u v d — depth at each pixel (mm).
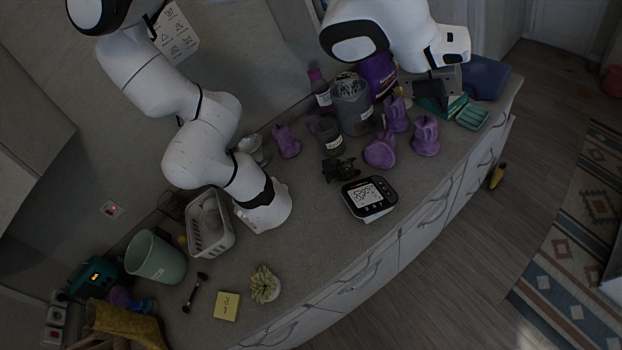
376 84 761
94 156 605
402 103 635
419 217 661
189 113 425
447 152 576
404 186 568
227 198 801
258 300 473
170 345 474
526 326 638
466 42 248
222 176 456
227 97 473
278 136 754
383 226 522
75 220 649
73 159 560
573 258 676
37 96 373
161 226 846
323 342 1051
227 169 457
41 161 327
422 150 593
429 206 661
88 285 616
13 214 276
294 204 672
